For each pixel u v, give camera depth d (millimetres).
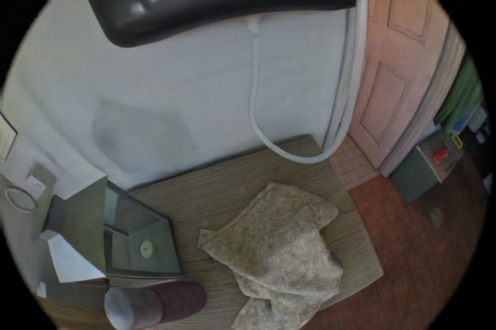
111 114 215
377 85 867
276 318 148
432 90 449
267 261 191
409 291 502
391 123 862
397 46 540
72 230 95
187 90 231
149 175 362
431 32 264
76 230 99
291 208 246
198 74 216
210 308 189
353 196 1090
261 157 347
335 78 268
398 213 890
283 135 368
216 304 192
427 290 414
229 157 384
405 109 686
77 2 65
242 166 342
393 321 416
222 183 327
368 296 628
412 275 566
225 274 223
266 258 195
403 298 494
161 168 354
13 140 117
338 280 155
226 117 292
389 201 972
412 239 727
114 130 240
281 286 161
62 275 79
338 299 162
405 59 531
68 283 280
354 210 240
